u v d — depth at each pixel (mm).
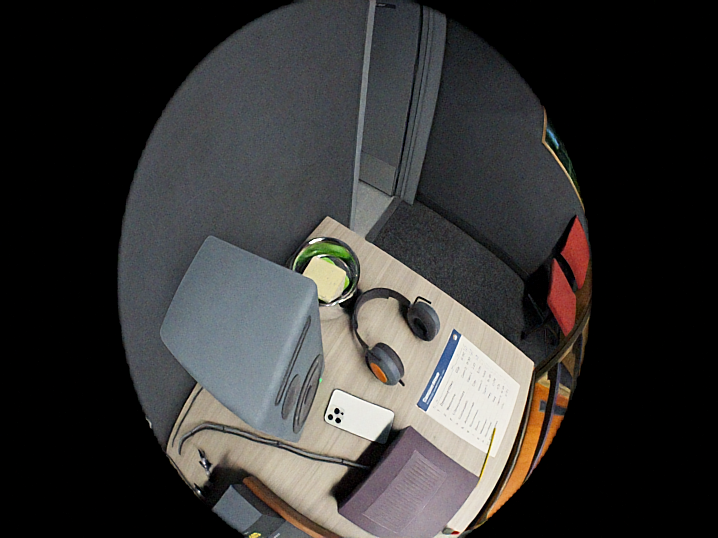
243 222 470
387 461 379
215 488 323
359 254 704
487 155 1375
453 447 449
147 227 229
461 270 1693
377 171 1921
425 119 1431
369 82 1415
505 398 504
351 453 443
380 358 480
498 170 1382
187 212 316
